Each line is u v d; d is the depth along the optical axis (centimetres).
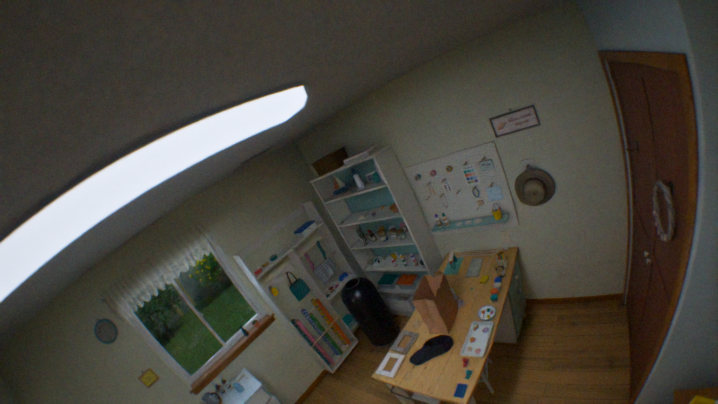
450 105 180.4
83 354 117.7
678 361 47.6
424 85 183.3
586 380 124.1
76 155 28.3
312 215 293.1
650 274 86.9
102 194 38.6
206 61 34.8
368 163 254.1
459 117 181.4
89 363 119.2
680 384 47.3
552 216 172.8
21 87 10.0
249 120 66.2
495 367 186.7
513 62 136.7
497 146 175.3
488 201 200.4
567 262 180.2
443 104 183.2
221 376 199.0
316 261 297.6
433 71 173.0
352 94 167.3
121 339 145.7
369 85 162.8
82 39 12.8
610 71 94.6
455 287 204.6
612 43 70.8
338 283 297.2
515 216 192.1
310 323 270.6
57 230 30.9
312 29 45.0
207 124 56.3
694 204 36.2
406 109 203.3
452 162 202.6
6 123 10.7
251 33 34.8
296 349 259.8
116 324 145.9
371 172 248.6
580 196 151.0
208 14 23.9
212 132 57.6
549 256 189.3
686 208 44.9
